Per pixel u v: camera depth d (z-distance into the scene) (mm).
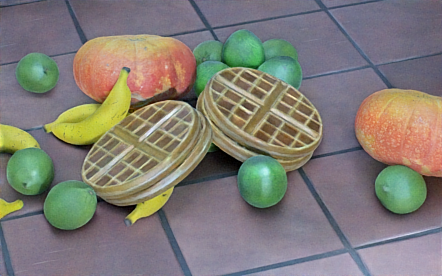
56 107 1780
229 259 1470
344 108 1755
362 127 1538
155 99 1676
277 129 1606
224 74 1662
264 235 1508
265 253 1478
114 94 1626
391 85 1808
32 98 1804
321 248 1483
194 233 1516
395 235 1499
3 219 1554
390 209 1515
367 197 1568
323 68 1855
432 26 1959
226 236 1509
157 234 1515
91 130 1645
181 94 1706
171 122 1569
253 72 1697
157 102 1685
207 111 1603
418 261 1454
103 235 1516
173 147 1514
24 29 1994
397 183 1497
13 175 1561
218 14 2018
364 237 1497
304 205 1559
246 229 1520
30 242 1508
